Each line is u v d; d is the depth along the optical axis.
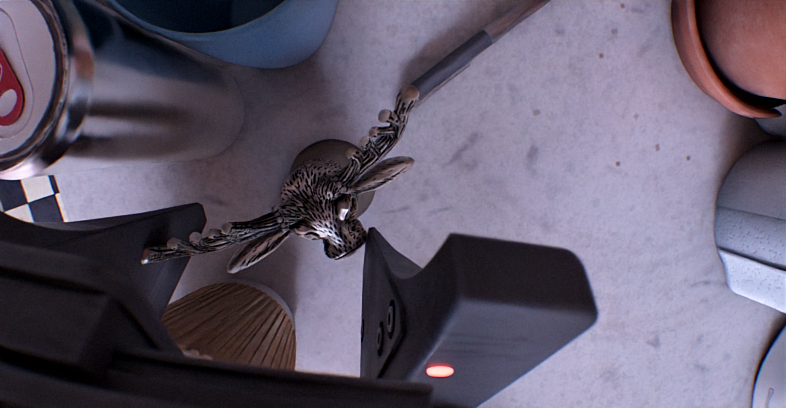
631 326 0.267
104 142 0.106
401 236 0.245
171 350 0.055
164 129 0.136
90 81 0.090
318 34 0.168
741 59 0.196
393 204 0.241
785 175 0.207
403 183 0.240
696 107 0.244
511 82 0.234
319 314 0.250
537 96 0.236
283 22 0.122
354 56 0.225
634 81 0.238
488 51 0.230
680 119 0.244
